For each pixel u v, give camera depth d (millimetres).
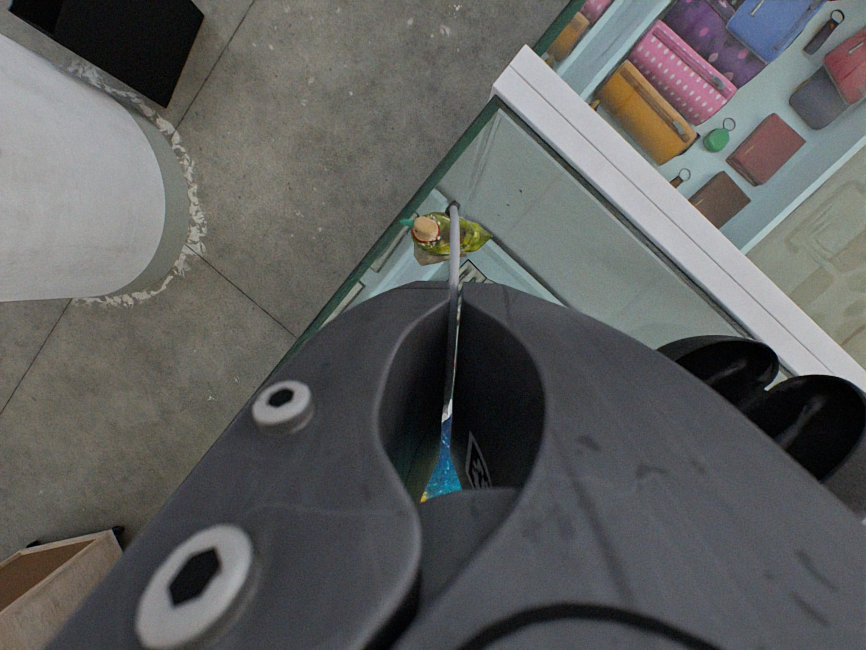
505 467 55
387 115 1097
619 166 215
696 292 235
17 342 1360
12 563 1424
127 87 1146
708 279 223
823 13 534
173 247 1193
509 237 504
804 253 1076
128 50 960
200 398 1342
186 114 1147
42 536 1534
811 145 567
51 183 787
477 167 351
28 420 1425
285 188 1166
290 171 1154
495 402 61
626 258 275
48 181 780
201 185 1187
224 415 1348
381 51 1065
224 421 1353
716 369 232
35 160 752
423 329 58
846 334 1110
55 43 1138
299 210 1176
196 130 1154
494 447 63
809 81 537
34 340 1353
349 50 1071
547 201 297
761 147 556
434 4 1030
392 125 1102
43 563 1350
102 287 1096
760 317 225
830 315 1103
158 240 1121
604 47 616
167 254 1187
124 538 1500
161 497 1444
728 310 228
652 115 525
